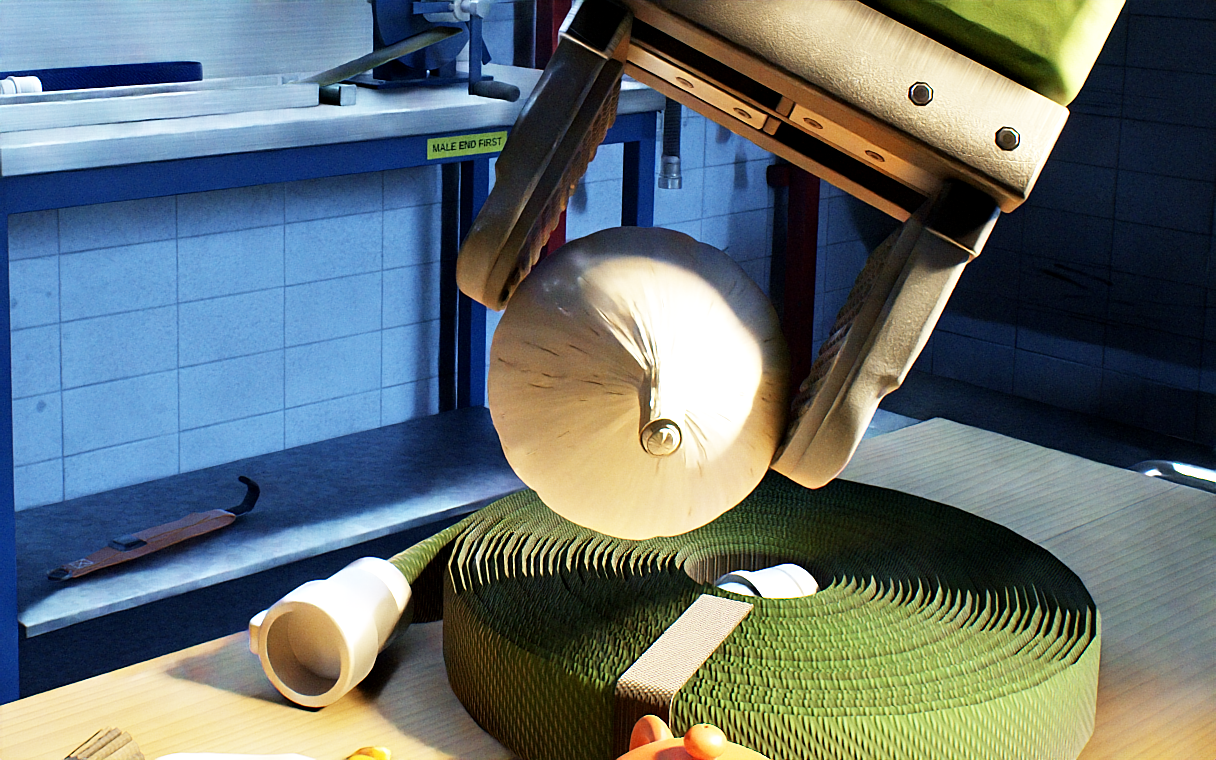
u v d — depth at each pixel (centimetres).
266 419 312.7
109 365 290.6
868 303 33.1
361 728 72.8
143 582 247.9
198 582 249.9
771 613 73.2
